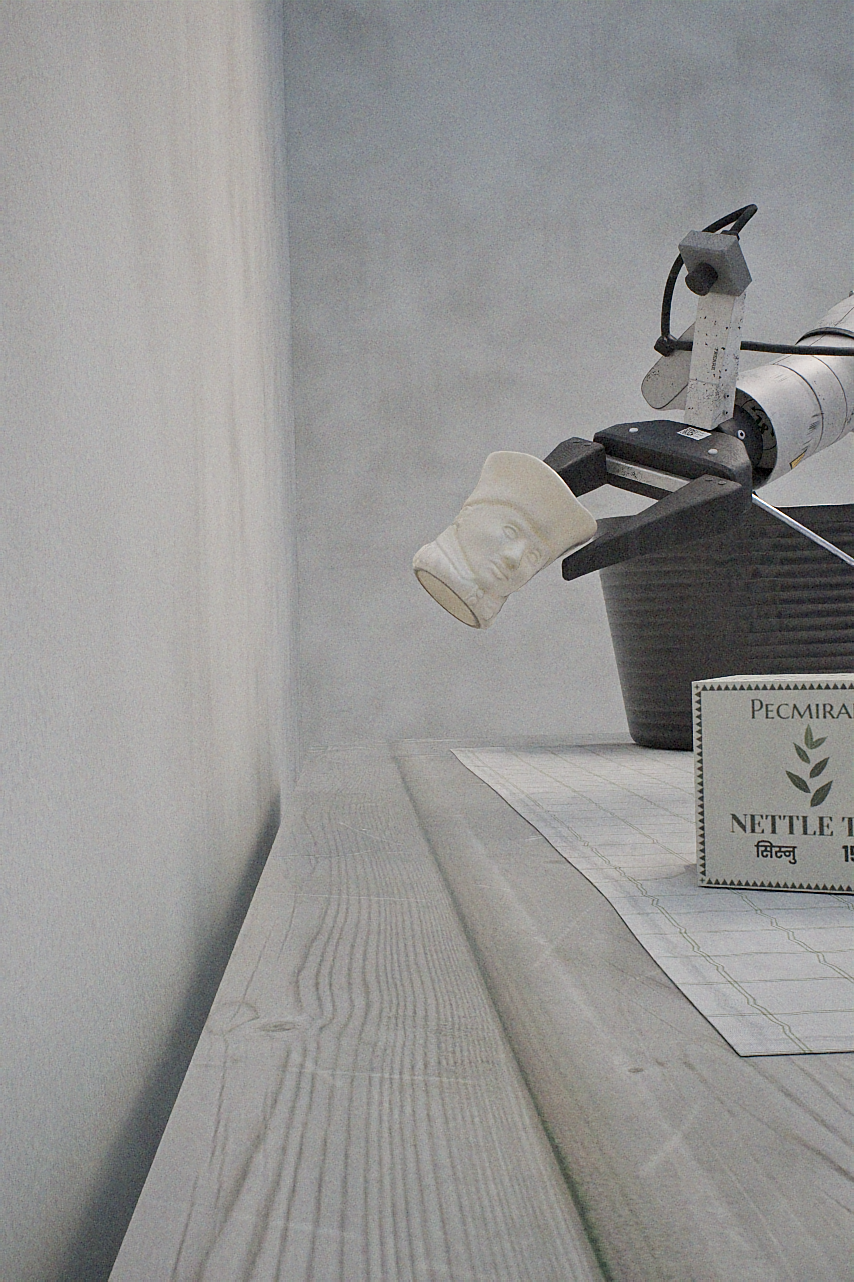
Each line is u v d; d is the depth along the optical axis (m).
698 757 0.599
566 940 0.507
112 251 0.482
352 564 2.544
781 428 0.882
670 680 1.301
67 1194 0.364
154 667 0.561
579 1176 0.284
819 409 0.907
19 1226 0.312
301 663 2.538
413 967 0.471
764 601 1.245
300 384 2.539
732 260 0.825
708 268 0.833
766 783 0.586
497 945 0.501
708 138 2.588
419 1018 0.407
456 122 2.558
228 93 1.072
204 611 0.773
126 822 0.479
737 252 0.826
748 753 0.589
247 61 1.343
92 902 0.411
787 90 2.598
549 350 2.568
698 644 1.274
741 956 0.470
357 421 2.545
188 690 0.682
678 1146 0.299
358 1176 0.287
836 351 0.880
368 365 2.547
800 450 0.901
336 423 2.543
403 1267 0.245
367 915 0.563
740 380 0.896
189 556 0.703
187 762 0.669
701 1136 0.305
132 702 0.500
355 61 2.546
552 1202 0.271
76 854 0.389
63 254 0.394
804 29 2.600
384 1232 0.259
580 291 2.572
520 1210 0.268
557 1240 0.254
